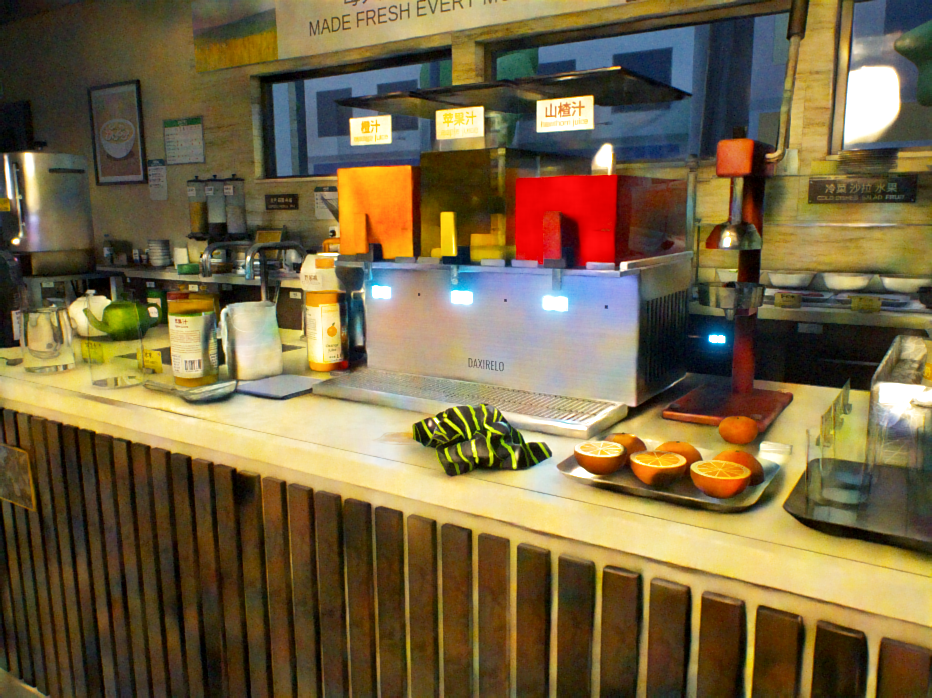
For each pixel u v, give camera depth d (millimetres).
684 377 1643
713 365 2910
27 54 6371
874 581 755
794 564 795
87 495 1566
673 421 1307
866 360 2618
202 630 1427
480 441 1061
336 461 1144
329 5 4503
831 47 3141
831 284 2979
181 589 1452
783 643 820
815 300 2783
